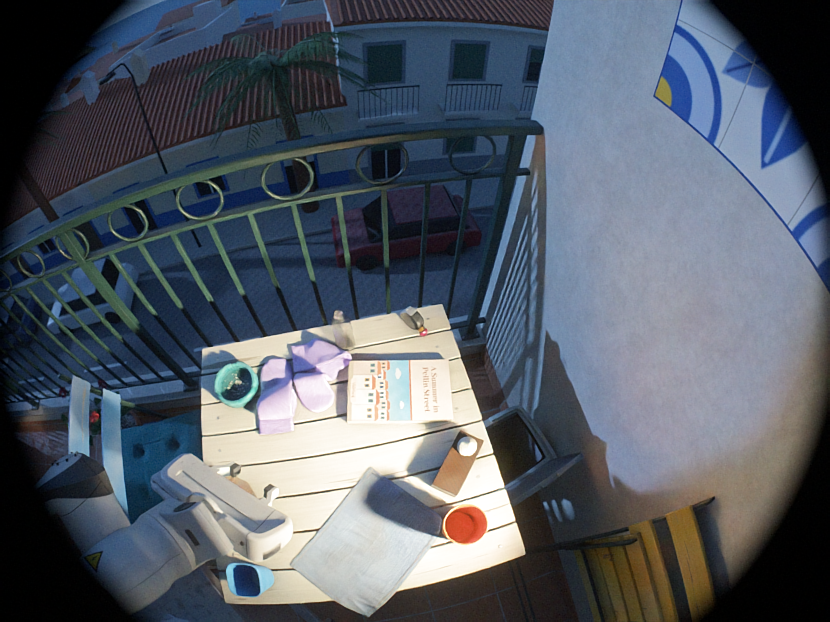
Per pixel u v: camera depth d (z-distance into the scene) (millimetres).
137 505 727
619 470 737
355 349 834
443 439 723
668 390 570
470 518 627
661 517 529
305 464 679
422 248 1089
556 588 1054
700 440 484
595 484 844
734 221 375
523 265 1103
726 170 364
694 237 462
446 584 1085
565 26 589
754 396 367
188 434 881
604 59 528
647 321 614
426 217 993
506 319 1311
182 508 303
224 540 299
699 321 480
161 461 819
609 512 776
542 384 1108
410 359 825
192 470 417
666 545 544
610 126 587
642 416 651
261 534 353
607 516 785
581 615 891
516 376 1305
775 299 322
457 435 688
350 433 723
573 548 761
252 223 851
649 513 616
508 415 1119
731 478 399
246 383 763
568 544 771
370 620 987
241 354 812
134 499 735
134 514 710
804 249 257
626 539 581
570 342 912
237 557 548
